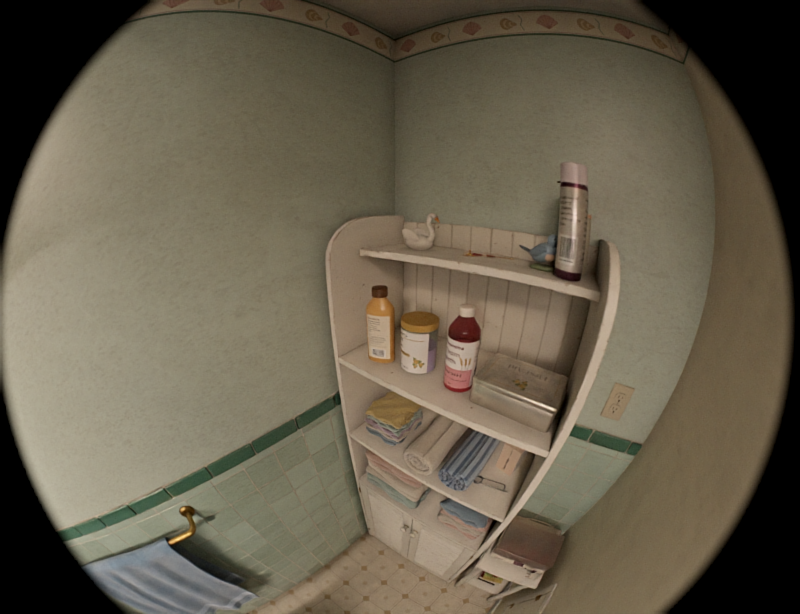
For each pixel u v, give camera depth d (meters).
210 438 0.473
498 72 0.427
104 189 0.183
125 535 0.190
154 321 0.342
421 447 0.664
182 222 0.347
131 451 0.290
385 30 0.488
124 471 0.262
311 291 0.641
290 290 0.591
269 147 0.435
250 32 0.239
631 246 0.398
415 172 0.710
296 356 0.648
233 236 0.444
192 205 0.352
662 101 0.170
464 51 0.443
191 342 0.417
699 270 0.270
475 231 0.642
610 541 0.304
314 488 0.795
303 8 0.274
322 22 0.341
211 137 0.326
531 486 0.412
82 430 0.181
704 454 0.143
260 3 0.188
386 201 0.763
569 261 0.379
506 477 0.618
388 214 0.785
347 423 0.802
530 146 0.479
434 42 0.472
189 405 0.425
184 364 0.409
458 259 0.527
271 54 0.316
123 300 0.278
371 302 0.630
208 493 0.456
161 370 0.365
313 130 0.498
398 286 0.836
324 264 0.651
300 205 0.548
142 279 0.306
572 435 0.602
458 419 0.492
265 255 0.516
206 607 0.279
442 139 0.617
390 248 0.669
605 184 0.394
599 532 0.396
